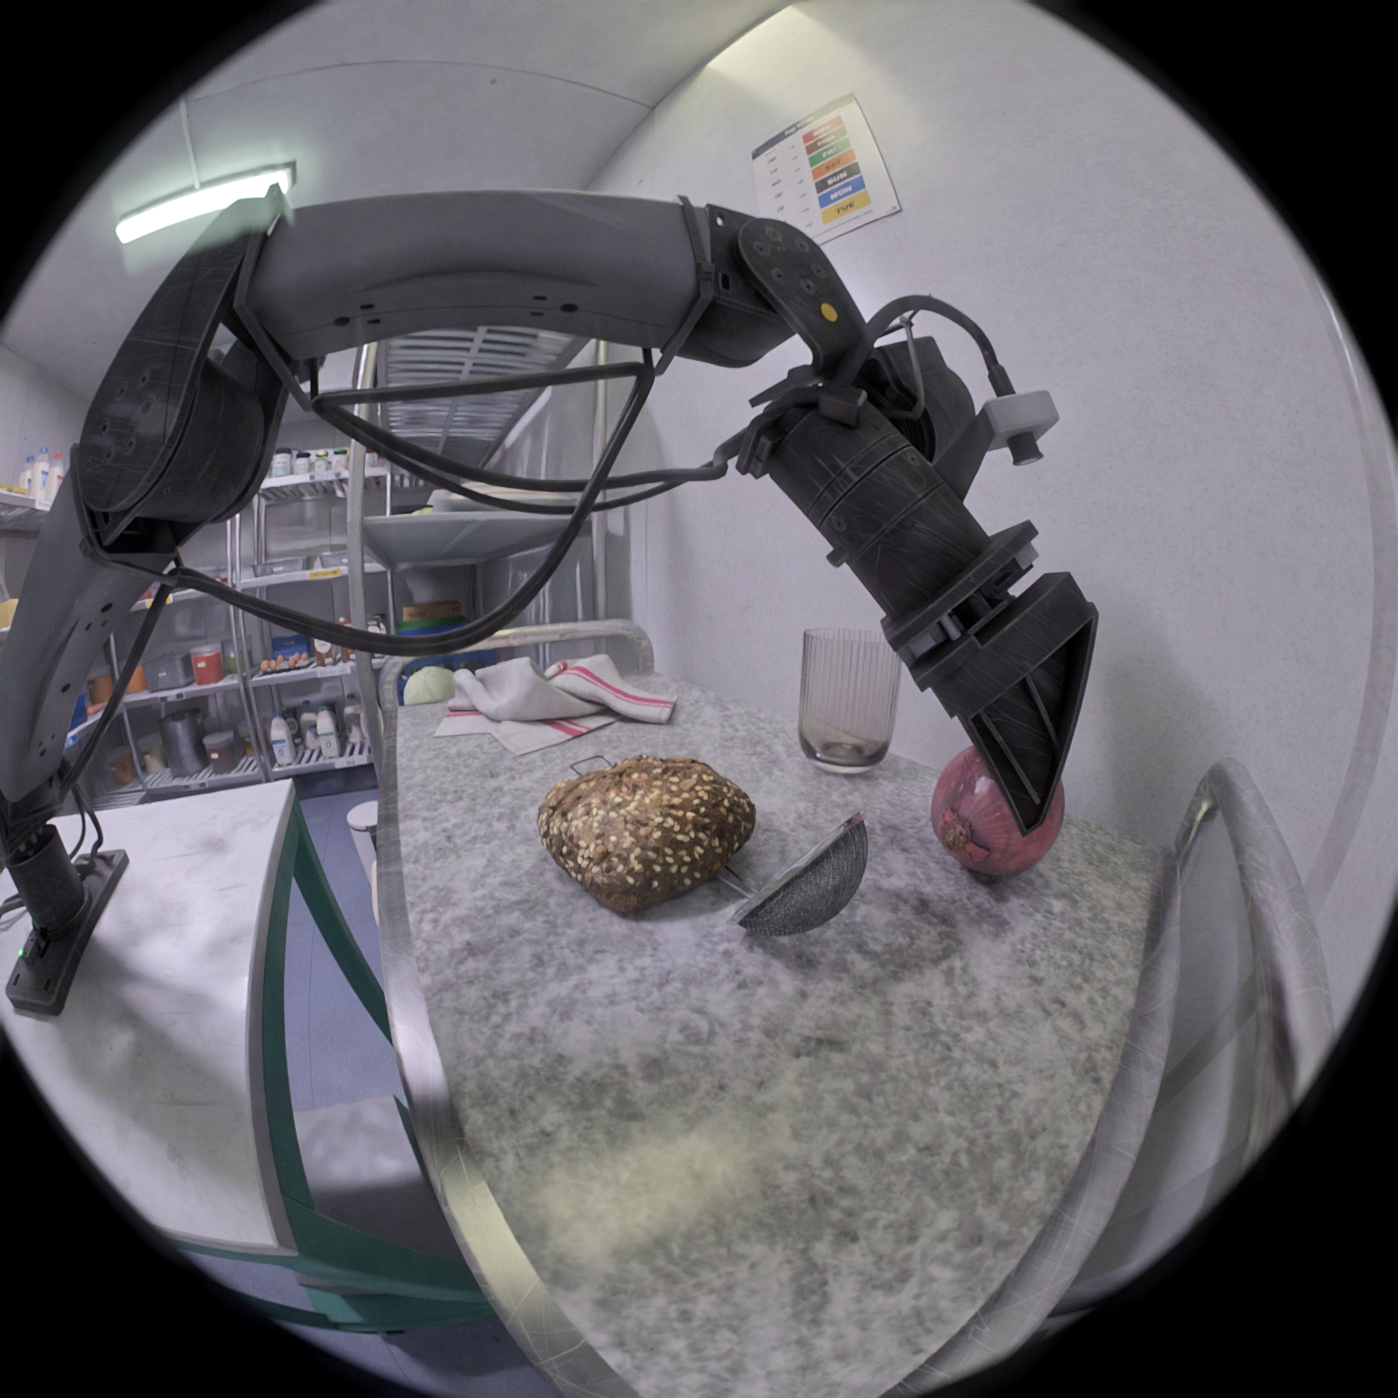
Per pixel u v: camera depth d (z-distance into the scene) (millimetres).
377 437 156
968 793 166
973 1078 77
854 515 163
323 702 1874
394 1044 95
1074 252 134
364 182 481
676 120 430
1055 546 247
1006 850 149
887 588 169
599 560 777
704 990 134
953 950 135
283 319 77
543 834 209
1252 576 105
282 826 262
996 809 153
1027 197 134
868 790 281
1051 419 122
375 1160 227
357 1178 186
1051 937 123
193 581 108
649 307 130
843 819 248
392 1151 253
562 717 428
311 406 125
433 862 199
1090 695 237
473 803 264
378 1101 324
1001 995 105
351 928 976
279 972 155
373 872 860
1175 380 117
